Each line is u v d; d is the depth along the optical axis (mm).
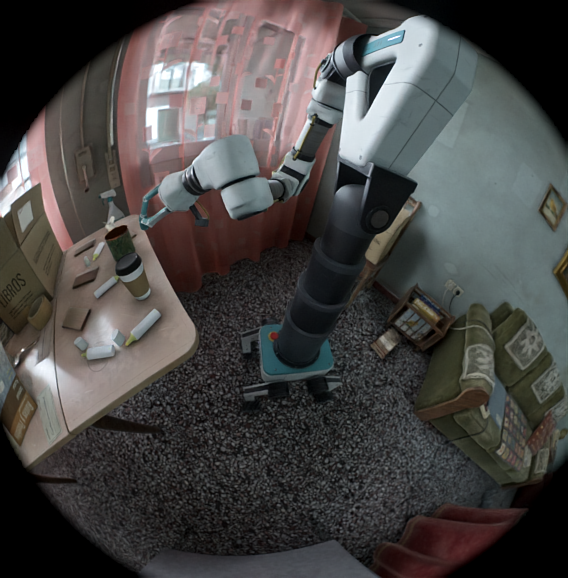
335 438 839
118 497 277
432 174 872
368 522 474
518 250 607
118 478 369
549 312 459
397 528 406
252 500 548
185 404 804
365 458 768
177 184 234
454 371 778
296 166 450
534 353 479
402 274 1464
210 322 1163
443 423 772
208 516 424
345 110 197
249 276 1500
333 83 206
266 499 565
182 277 1133
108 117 239
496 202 612
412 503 527
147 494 389
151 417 694
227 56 345
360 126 176
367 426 901
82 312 263
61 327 222
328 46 363
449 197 872
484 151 481
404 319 1299
